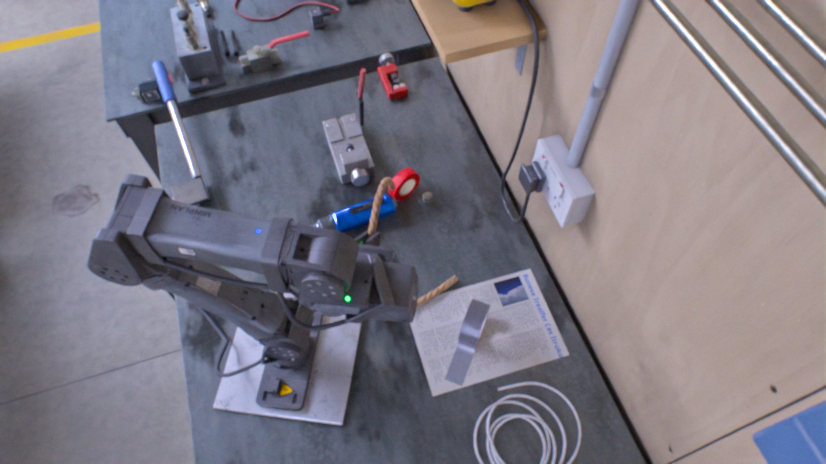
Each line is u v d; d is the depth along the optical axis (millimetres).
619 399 933
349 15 1421
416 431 898
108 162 2340
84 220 2193
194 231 618
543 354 959
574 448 881
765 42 348
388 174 1161
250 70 1325
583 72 755
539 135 947
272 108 1262
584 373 941
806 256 486
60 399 1835
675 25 363
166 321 1970
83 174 2310
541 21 827
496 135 1150
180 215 625
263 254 612
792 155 305
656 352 775
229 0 1459
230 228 625
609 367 936
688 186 611
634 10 609
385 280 671
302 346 834
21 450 1755
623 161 721
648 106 640
